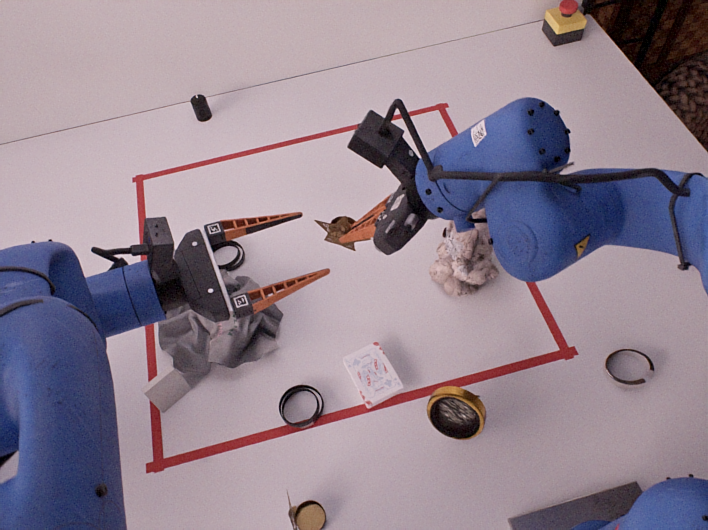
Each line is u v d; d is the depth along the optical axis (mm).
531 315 937
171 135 1244
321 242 1053
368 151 557
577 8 1256
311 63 1301
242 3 1146
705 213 396
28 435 263
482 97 1231
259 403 891
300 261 1033
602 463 802
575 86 1227
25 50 1115
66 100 1225
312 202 1107
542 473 801
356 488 810
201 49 1205
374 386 874
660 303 930
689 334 897
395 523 781
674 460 797
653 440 814
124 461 858
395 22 1268
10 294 447
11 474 861
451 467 816
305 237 1062
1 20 1058
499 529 767
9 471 864
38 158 1237
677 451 803
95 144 1247
